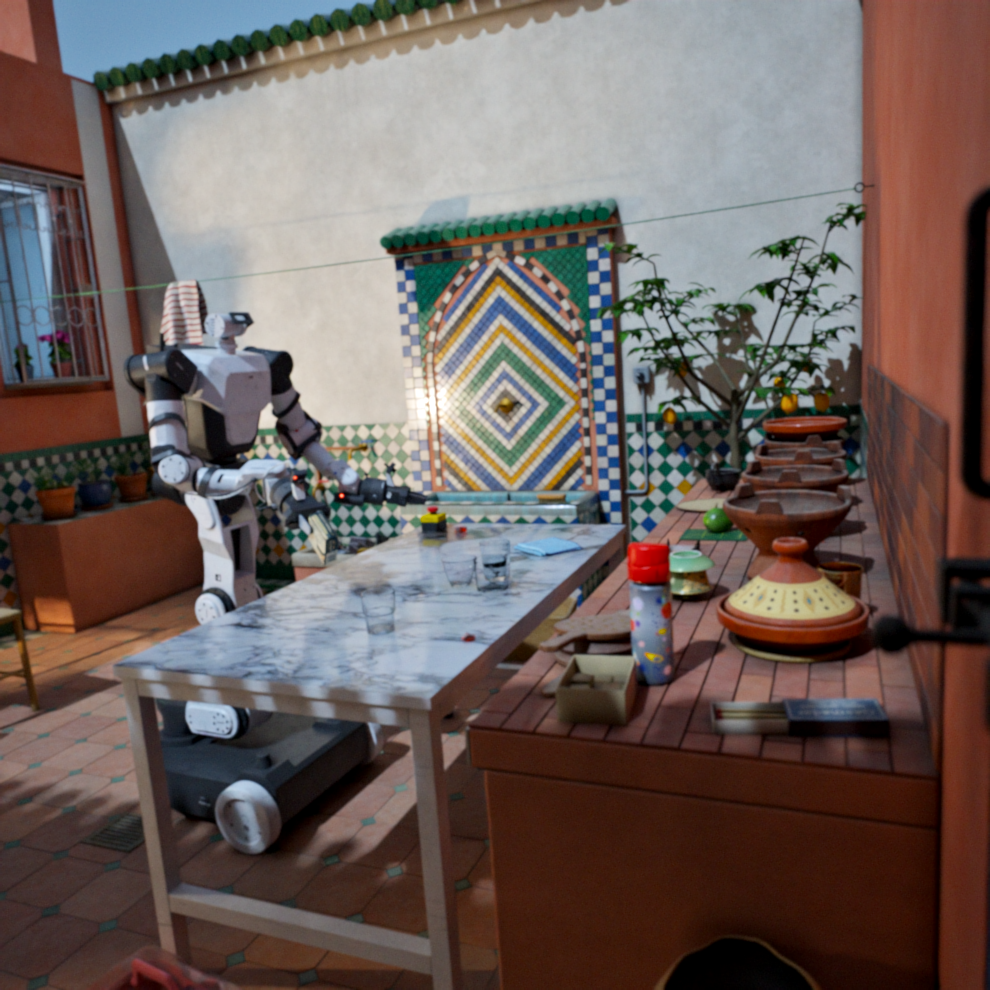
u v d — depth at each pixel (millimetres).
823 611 1339
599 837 1164
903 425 1434
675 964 1048
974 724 756
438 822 1502
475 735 1210
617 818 1148
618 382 4364
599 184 4234
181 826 2497
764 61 3859
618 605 1731
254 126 4914
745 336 4102
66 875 2285
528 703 1269
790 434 2835
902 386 1552
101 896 2179
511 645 1837
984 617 567
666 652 1293
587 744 1145
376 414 4951
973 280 499
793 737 1103
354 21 4438
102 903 2149
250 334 5183
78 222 5115
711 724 1157
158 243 5321
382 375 4890
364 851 2301
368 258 4790
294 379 5121
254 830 2310
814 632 1310
